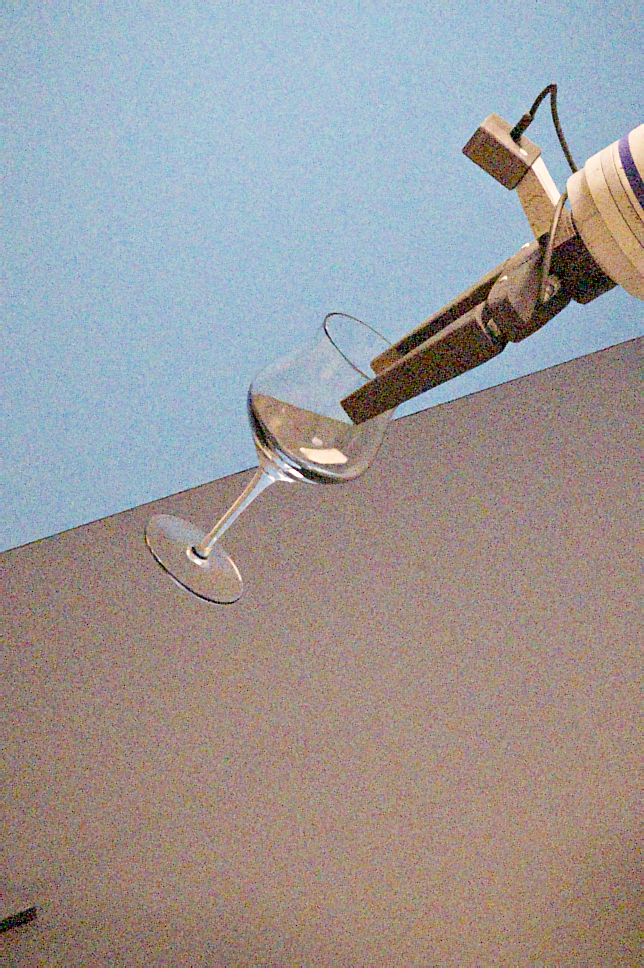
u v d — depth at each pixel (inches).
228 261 94.75
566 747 74.54
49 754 76.30
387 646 82.07
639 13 105.00
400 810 71.55
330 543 90.71
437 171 100.26
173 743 76.46
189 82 91.18
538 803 71.41
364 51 96.04
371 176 98.10
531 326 57.15
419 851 69.27
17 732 77.86
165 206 92.11
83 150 89.07
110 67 88.79
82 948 65.62
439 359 57.88
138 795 73.44
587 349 108.94
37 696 80.21
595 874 67.49
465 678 79.42
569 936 64.63
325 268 97.96
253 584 87.63
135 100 89.89
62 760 75.87
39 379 90.73
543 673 79.39
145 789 73.76
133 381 93.51
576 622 82.87
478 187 101.96
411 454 98.82
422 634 82.77
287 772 74.19
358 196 97.97
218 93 92.16
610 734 75.14
